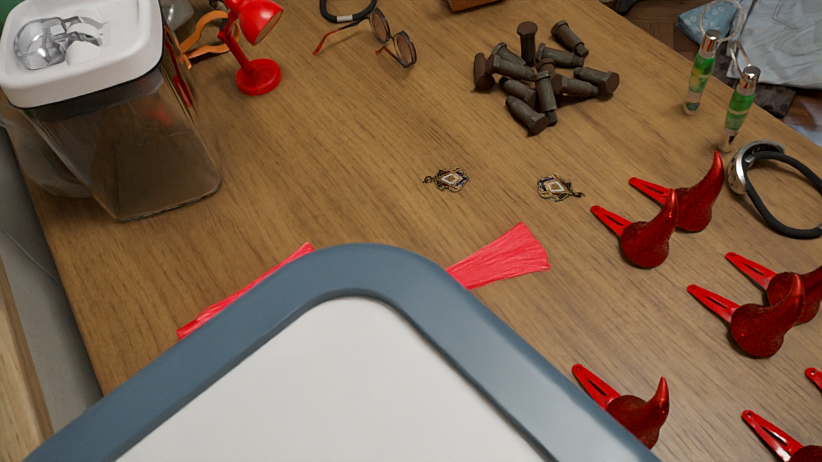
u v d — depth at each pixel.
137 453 0.125
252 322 0.135
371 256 0.142
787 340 0.412
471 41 0.615
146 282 0.495
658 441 0.385
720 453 0.377
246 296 0.140
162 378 0.130
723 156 0.503
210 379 0.130
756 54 1.538
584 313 0.439
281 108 0.591
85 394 0.513
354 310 0.138
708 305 0.428
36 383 0.428
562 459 0.112
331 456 0.120
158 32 0.447
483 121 0.553
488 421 0.121
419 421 0.122
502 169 0.520
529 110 0.536
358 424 0.123
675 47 1.654
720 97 0.539
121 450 0.124
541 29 0.614
